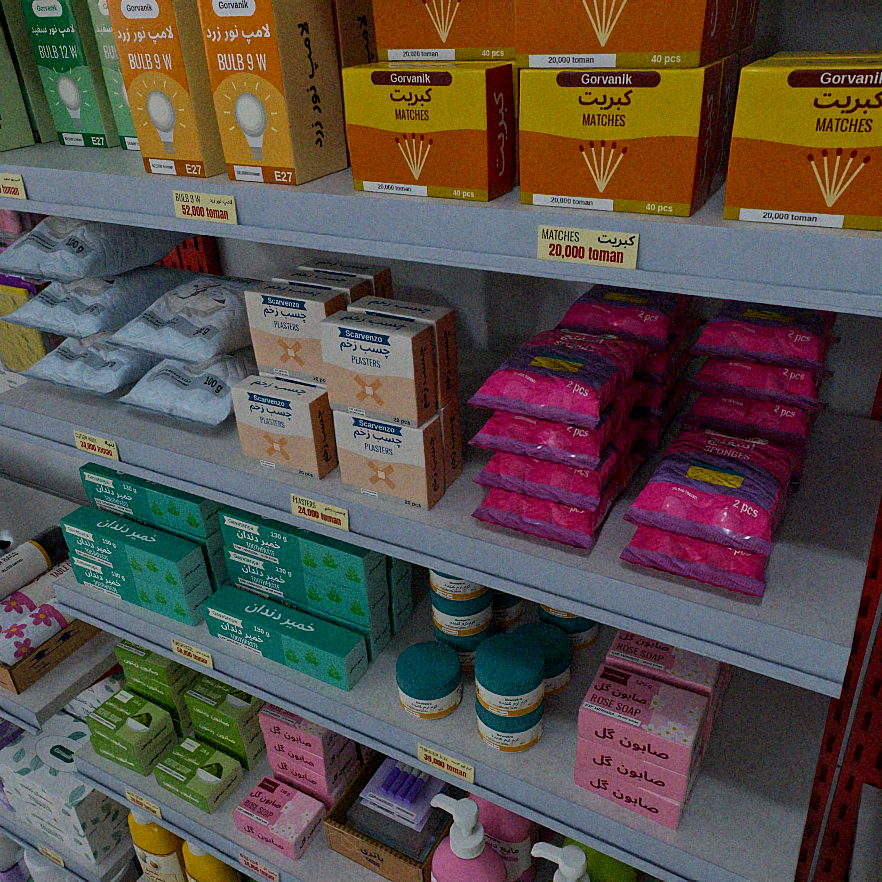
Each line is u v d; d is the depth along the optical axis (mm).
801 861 1085
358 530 688
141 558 915
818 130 408
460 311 965
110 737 1055
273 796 989
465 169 510
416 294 985
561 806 719
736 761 741
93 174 652
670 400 752
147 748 1051
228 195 593
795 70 403
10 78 756
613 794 705
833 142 407
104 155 725
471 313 958
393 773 959
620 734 667
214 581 952
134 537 930
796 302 426
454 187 519
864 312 413
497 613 890
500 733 746
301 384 718
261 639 869
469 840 790
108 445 813
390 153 532
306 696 845
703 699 680
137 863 1550
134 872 1499
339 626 869
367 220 543
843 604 546
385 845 952
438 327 623
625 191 468
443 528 642
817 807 1031
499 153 510
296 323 689
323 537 832
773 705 794
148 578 928
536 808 738
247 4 535
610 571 587
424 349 610
